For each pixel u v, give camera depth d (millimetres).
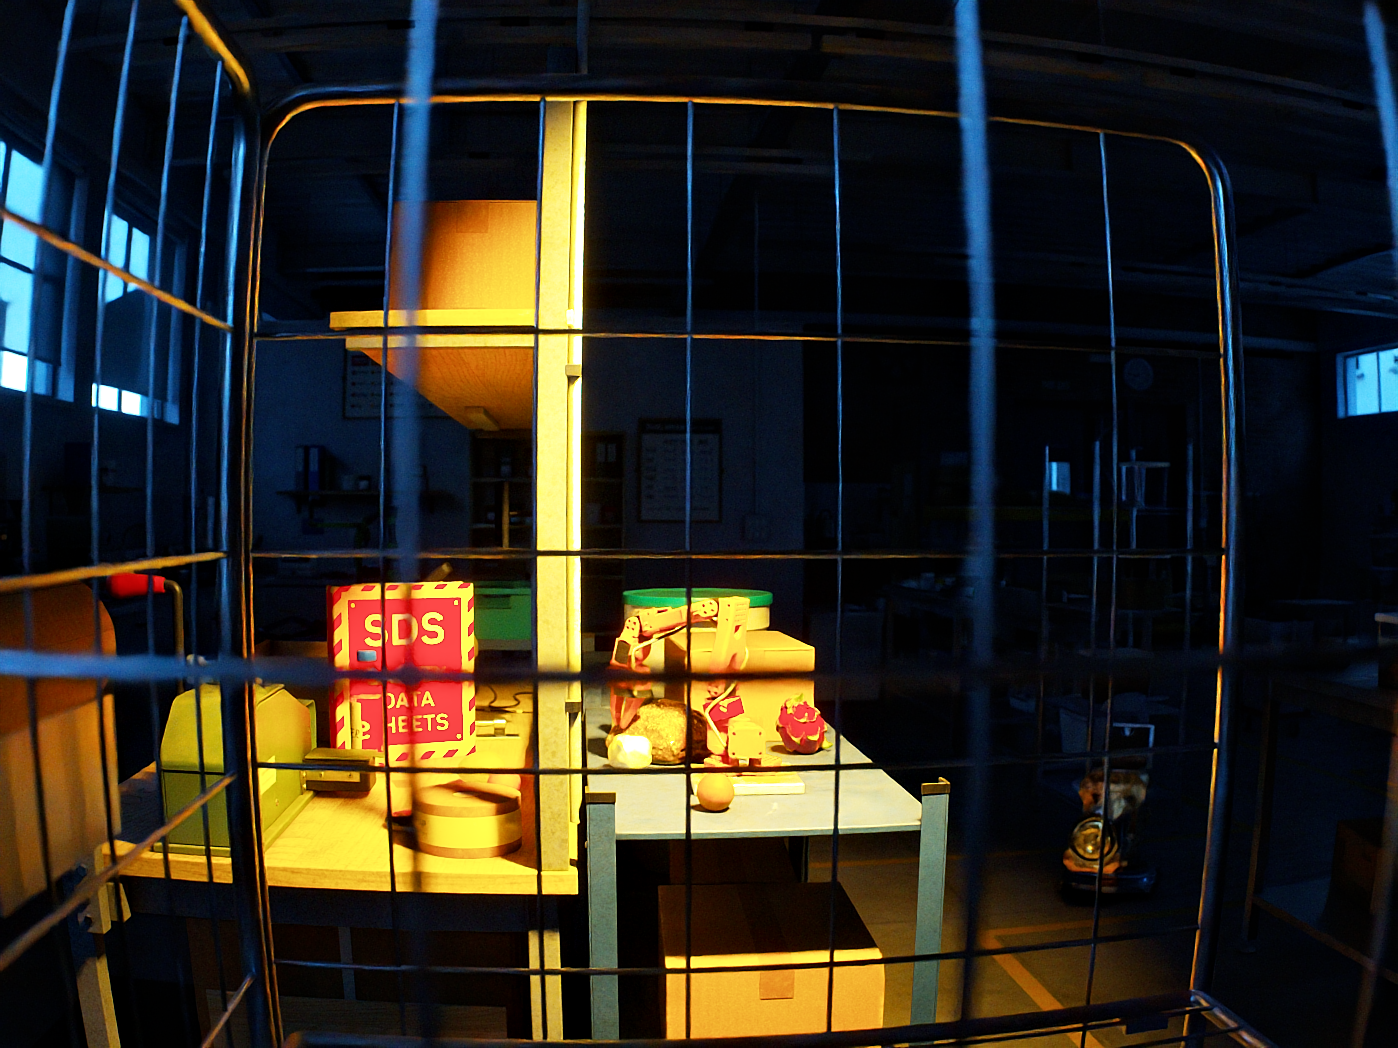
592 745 2082
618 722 1941
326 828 1657
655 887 2580
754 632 2397
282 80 6553
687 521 916
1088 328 13169
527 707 2793
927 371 13053
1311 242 10095
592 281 9414
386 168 5723
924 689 7968
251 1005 859
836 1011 1579
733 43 4143
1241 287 8344
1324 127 6871
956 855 4738
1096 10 6056
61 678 227
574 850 1600
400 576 233
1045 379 13175
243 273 853
